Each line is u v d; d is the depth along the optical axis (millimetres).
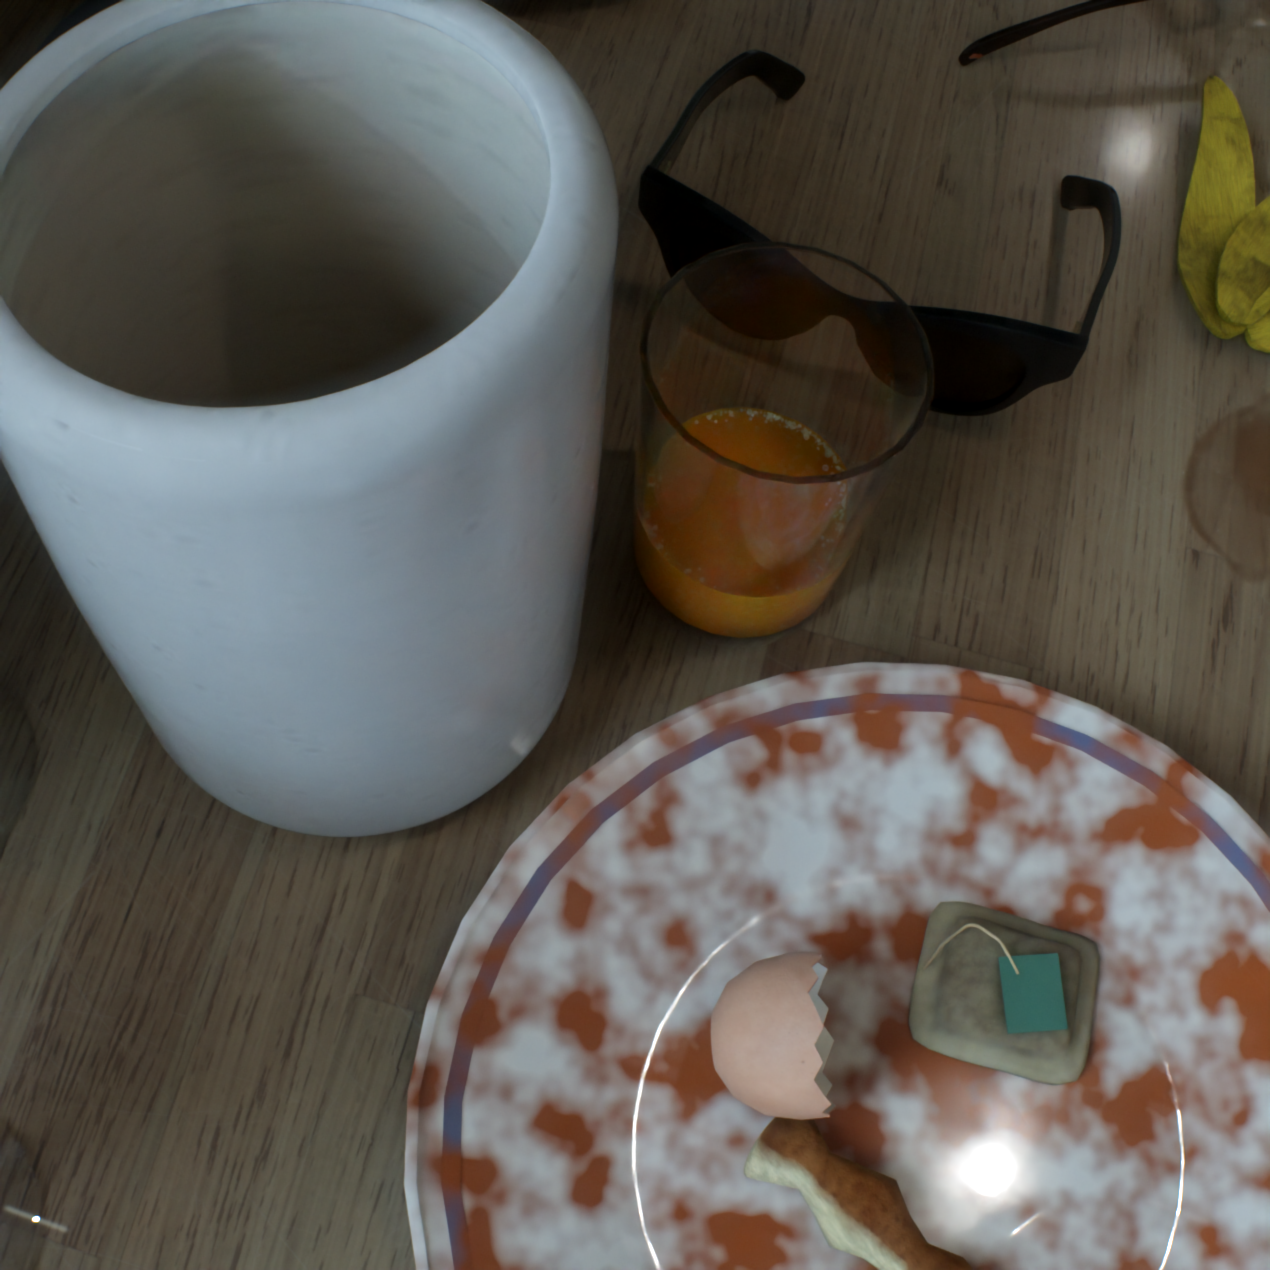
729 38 555
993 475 478
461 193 335
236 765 356
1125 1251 374
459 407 243
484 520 275
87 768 418
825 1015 394
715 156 528
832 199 523
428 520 262
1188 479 483
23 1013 387
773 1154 370
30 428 238
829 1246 369
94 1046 385
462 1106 368
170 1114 380
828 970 402
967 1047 392
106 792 415
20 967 393
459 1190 359
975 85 554
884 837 415
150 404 235
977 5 574
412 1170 357
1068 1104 390
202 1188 372
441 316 383
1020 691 423
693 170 524
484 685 339
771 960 374
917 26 566
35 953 395
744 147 530
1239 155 535
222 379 396
